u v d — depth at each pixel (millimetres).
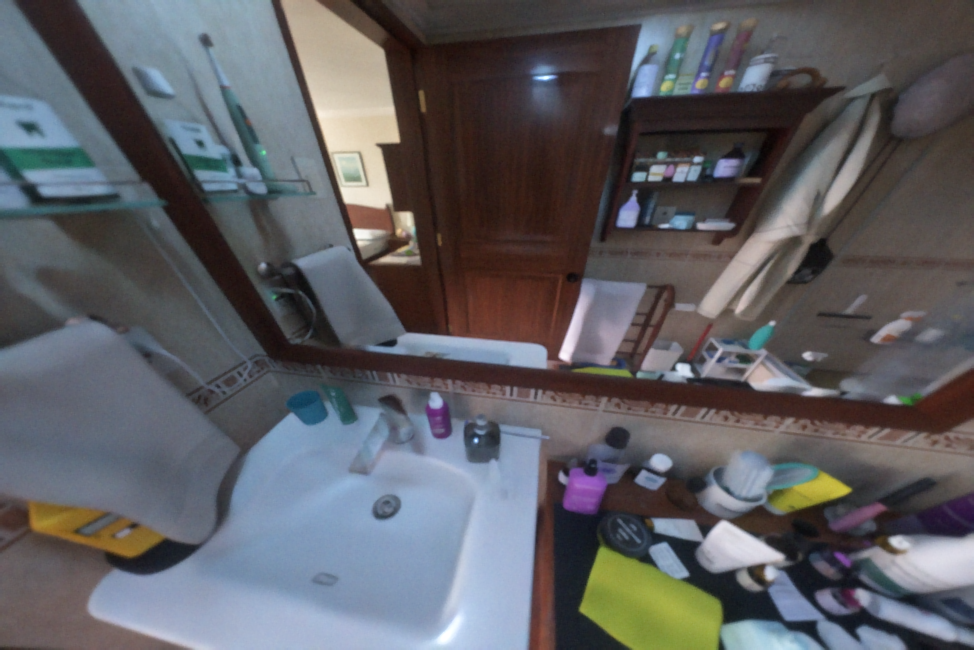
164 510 383
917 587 435
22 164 298
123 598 401
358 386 677
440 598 422
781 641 354
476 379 540
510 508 507
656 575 478
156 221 468
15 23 322
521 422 654
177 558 429
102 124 351
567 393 561
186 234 439
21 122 291
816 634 433
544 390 567
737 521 578
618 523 536
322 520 592
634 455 658
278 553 494
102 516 349
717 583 488
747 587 474
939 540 416
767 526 569
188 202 406
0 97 278
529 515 496
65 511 327
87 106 368
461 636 366
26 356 320
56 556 411
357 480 672
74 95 362
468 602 395
